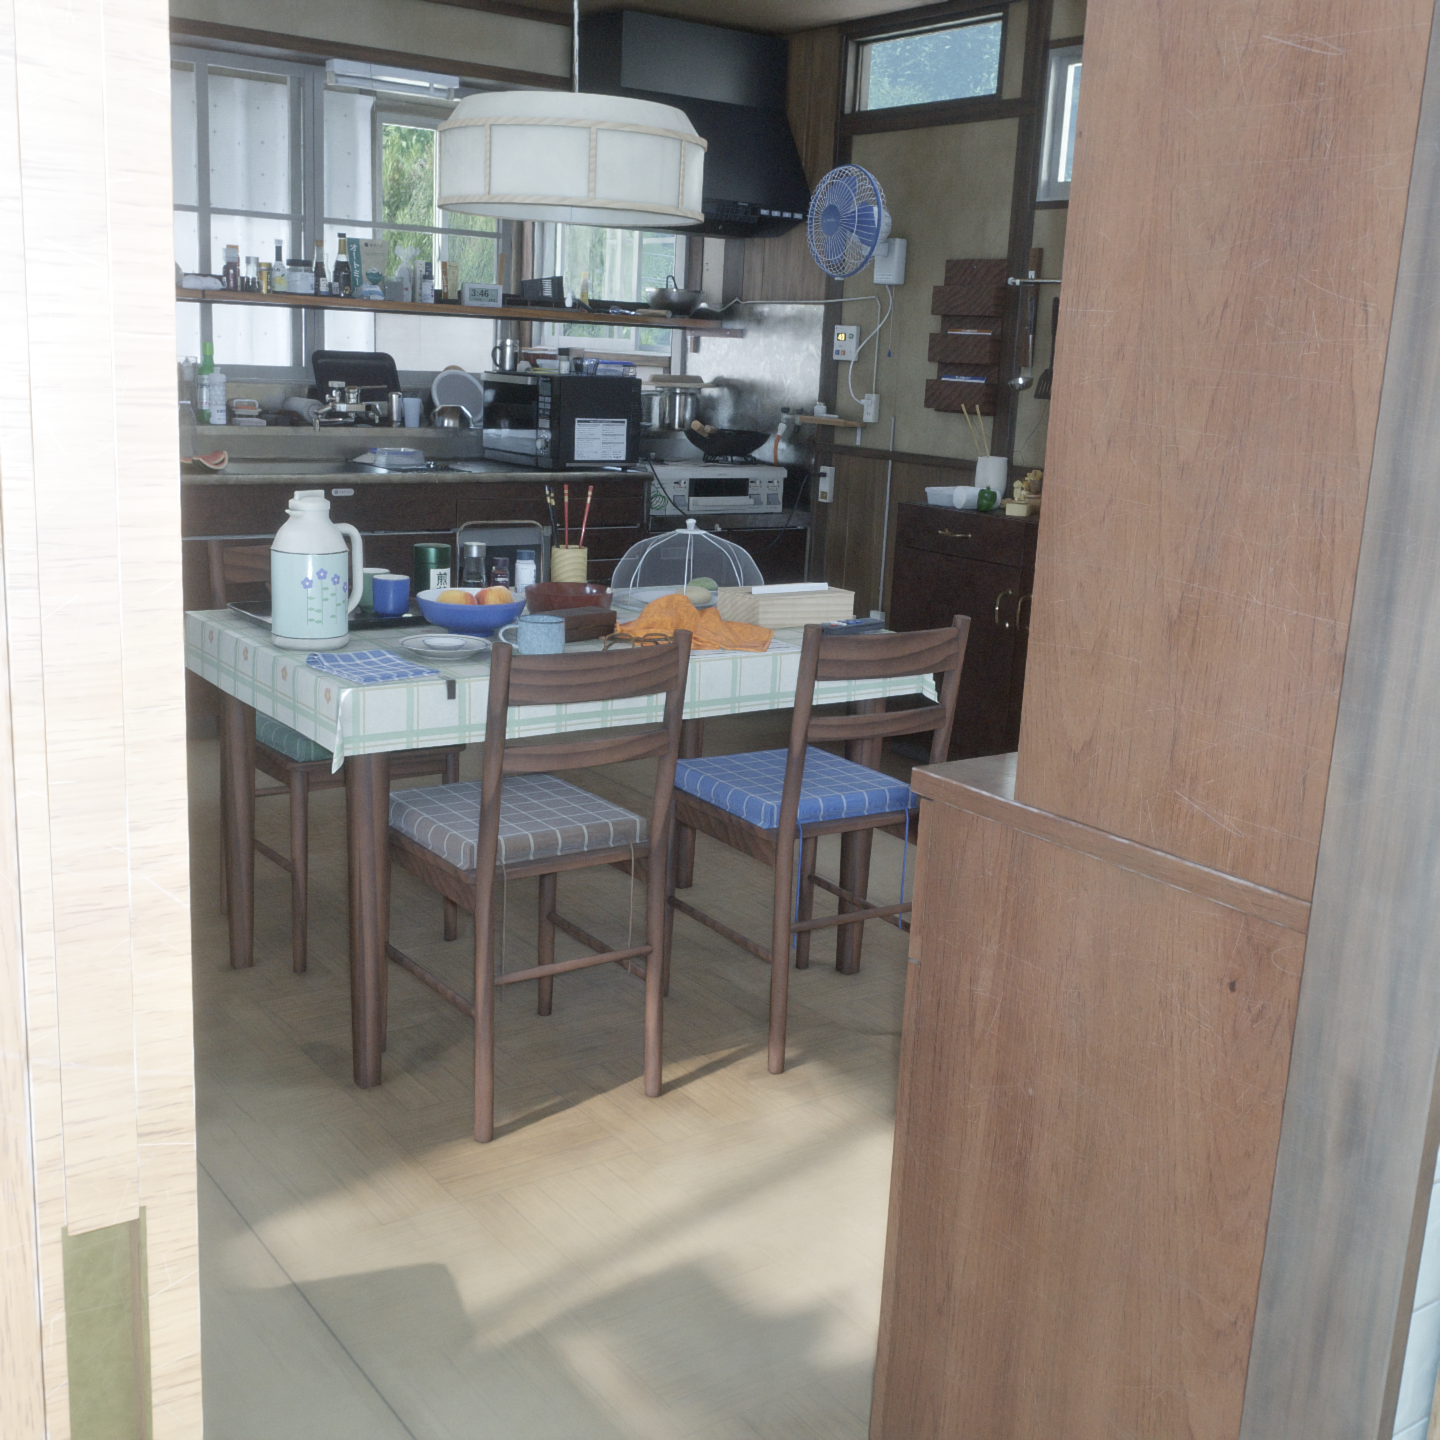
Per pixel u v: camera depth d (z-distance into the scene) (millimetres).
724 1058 3077
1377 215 1181
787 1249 2435
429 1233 2431
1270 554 1280
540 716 2856
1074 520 1441
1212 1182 1383
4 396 475
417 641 2984
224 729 3278
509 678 2526
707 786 3133
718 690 3071
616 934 3690
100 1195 544
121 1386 577
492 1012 2676
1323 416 1231
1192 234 1313
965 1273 1648
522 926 3711
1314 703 1260
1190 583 1345
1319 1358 1248
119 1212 549
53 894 514
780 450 6512
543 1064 3013
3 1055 515
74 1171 537
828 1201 2579
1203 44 1288
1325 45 1202
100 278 484
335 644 2944
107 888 523
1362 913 1183
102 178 478
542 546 3601
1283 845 1295
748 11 5848
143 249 489
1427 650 1124
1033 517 4972
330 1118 2768
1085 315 1410
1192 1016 1384
